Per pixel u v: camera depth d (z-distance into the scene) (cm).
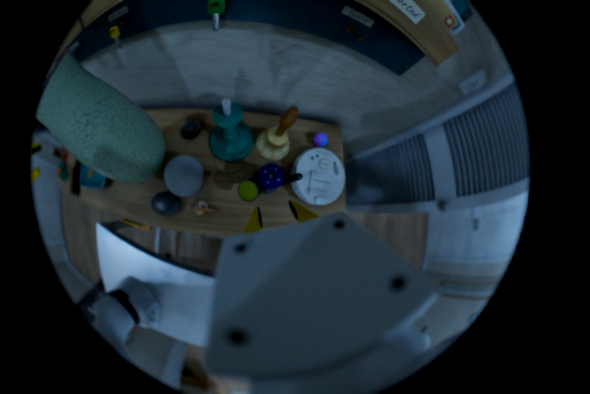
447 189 32.3
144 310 16.2
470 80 11.8
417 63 17.5
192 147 32.5
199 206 28.0
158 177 28.8
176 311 24.7
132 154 15.5
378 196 75.3
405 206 51.9
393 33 13.1
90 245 51.6
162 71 22.2
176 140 31.8
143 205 26.2
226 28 16.4
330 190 33.6
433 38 8.1
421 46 10.5
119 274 21.4
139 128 16.1
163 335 41.1
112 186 24.0
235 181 33.3
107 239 23.5
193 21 13.7
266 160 36.1
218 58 22.4
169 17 10.8
